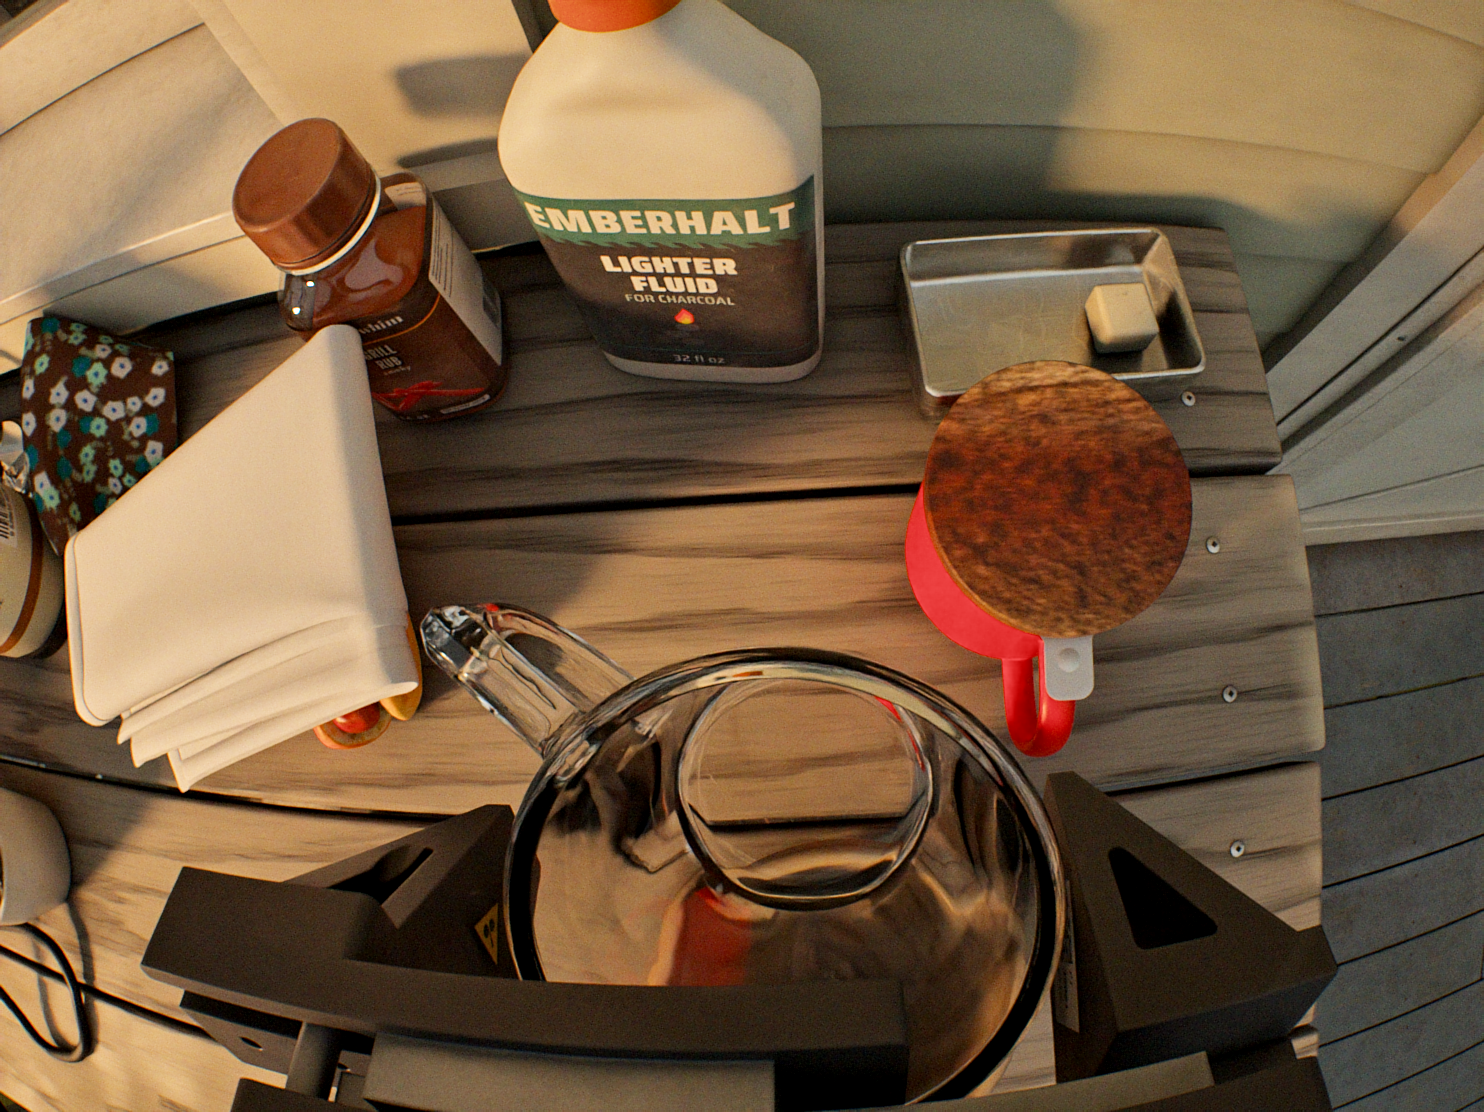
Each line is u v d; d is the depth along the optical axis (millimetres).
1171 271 361
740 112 218
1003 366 384
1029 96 326
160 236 306
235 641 270
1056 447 271
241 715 283
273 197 236
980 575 263
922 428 382
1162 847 108
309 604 260
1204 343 387
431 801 351
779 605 366
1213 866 331
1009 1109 65
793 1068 68
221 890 79
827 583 367
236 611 269
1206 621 356
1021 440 272
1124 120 337
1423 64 265
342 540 263
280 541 271
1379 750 1135
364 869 100
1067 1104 64
